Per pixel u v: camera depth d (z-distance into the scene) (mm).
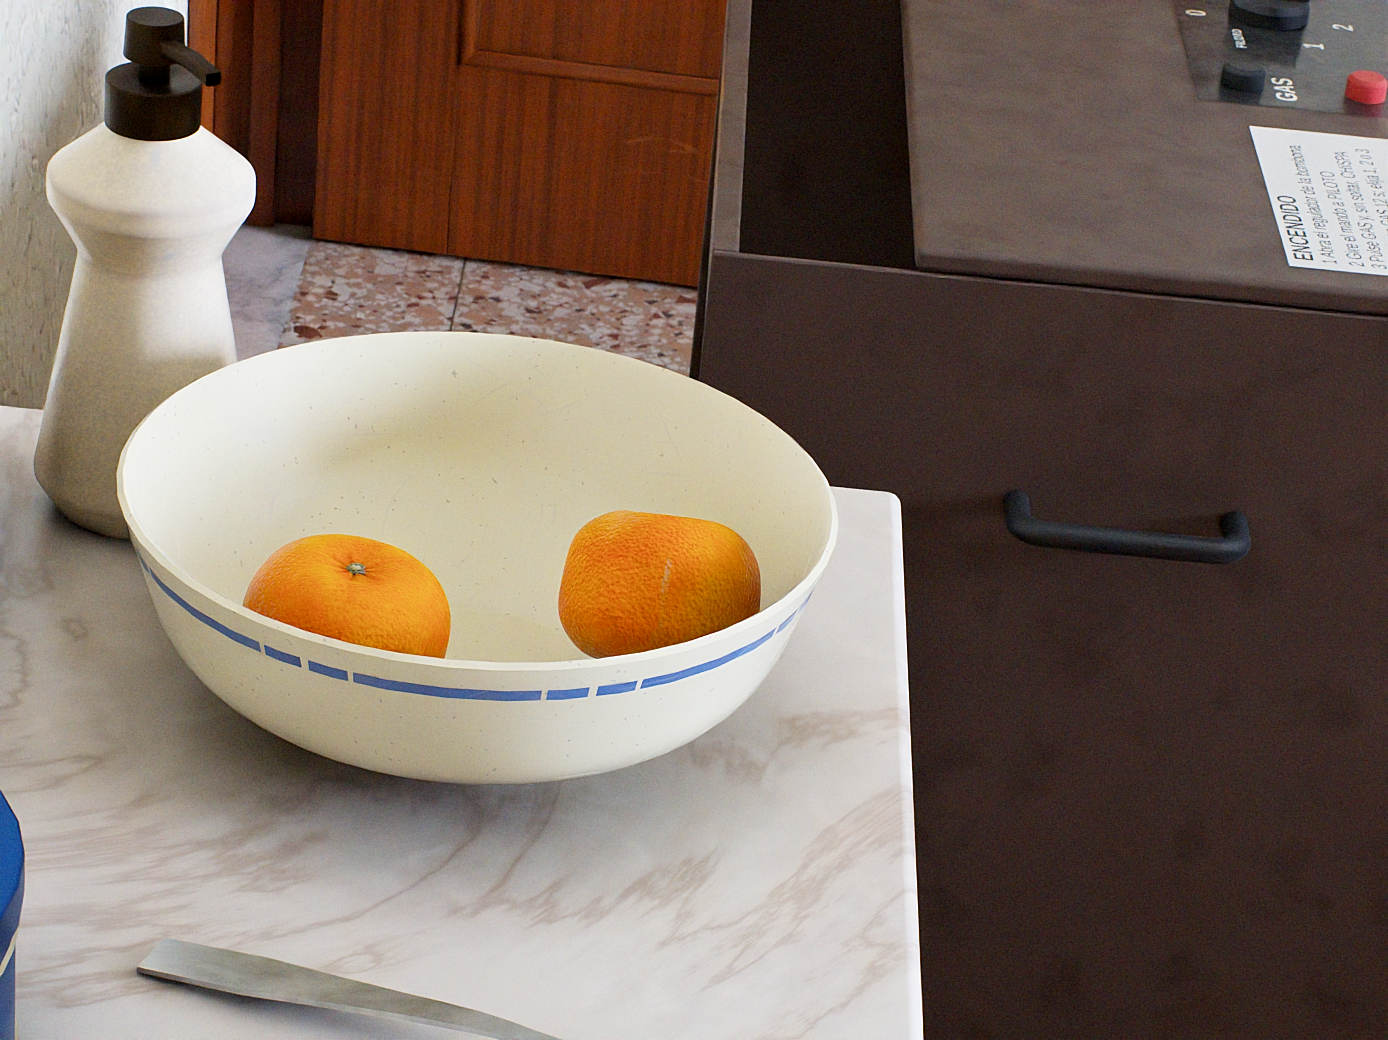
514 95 3362
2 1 1790
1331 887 1737
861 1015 1004
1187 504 1645
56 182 1160
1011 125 1733
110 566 1190
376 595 1048
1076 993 1771
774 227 2039
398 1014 966
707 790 1101
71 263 2075
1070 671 1687
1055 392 1621
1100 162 1701
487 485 1201
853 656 1182
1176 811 1721
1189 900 1744
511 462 1202
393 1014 966
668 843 1073
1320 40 1882
